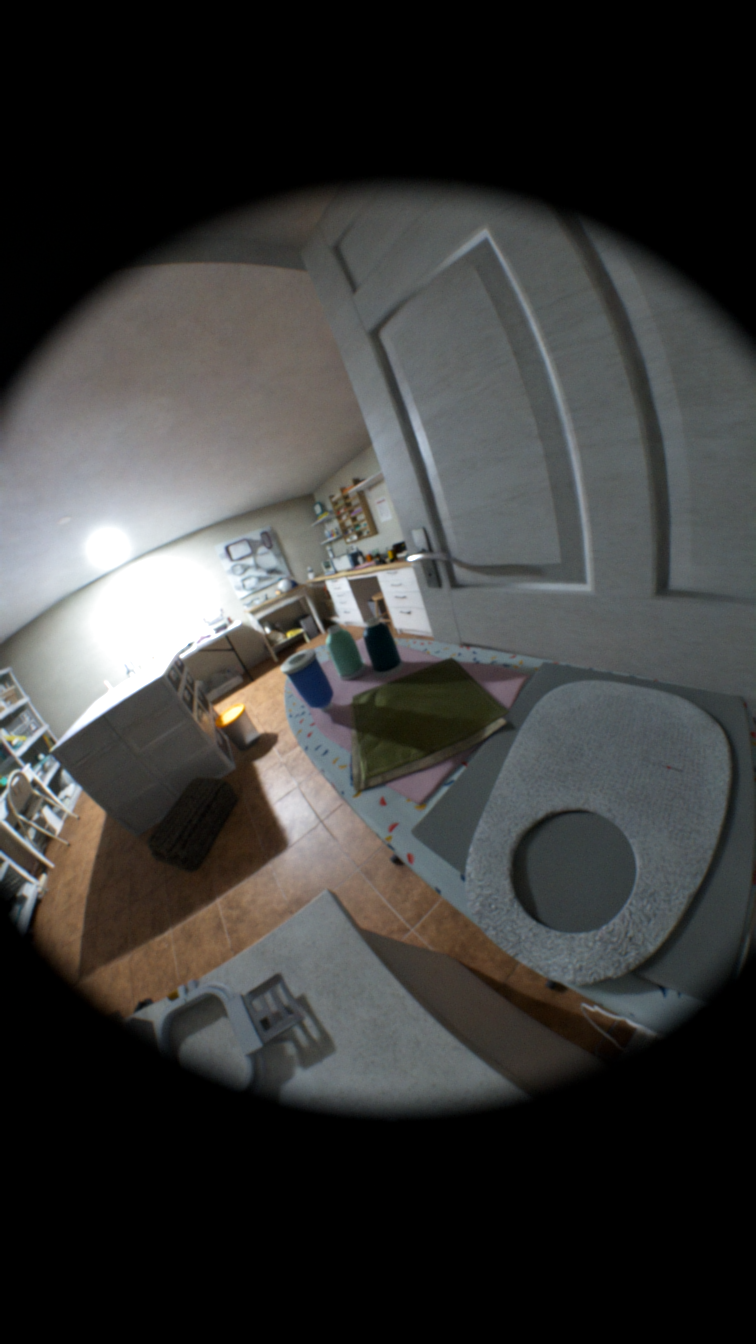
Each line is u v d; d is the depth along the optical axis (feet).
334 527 12.864
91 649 7.288
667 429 0.599
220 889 2.838
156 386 1.669
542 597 1.473
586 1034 0.664
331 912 0.774
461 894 0.527
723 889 0.224
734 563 0.622
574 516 1.125
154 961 1.615
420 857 0.652
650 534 0.866
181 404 2.559
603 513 0.986
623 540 0.976
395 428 1.554
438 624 2.353
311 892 2.722
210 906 2.568
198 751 4.984
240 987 0.488
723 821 0.331
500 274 0.564
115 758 3.761
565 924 0.357
